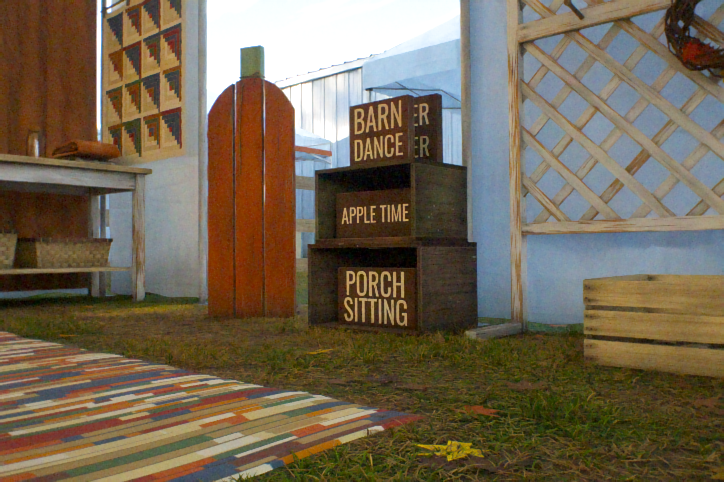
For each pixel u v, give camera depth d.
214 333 2.167
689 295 1.360
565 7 2.134
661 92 1.931
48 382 1.326
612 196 1.929
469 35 2.346
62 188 3.820
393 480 0.738
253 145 2.682
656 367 1.390
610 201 2.025
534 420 0.988
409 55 5.724
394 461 0.804
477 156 2.352
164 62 3.601
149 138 3.699
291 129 2.619
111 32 4.016
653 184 1.950
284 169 2.628
